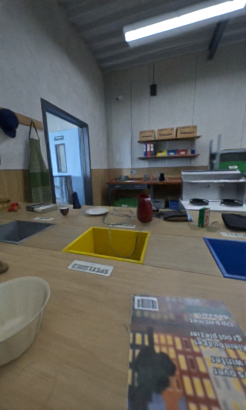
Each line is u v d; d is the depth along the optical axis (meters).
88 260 0.525
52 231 0.789
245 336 0.273
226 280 0.414
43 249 0.609
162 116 3.645
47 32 2.036
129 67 3.630
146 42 2.926
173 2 2.240
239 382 0.215
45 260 0.533
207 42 3.067
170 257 0.528
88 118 3.163
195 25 2.646
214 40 2.863
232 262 0.642
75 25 2.630
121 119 3.942
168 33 2.783
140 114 3.782
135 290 0.389
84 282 0.422
